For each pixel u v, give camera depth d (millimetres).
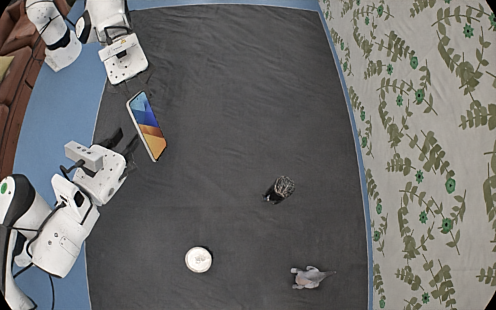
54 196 640
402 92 554
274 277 643
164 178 703
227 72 837
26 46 1329
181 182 705
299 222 700
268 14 958
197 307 595
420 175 497
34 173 651
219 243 661
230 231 675
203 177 716
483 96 287
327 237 692
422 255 456
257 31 916
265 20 943
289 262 660
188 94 796
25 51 1291
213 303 603
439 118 425
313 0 1035
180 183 703
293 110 813
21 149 668
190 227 667
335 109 832
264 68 857
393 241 586
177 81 809
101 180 429
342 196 736
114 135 513
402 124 566
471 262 294
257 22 934
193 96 795
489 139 281
